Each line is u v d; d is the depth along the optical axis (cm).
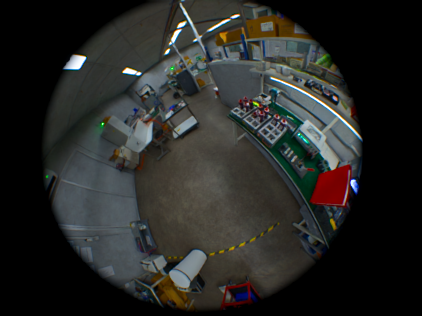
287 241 44.6
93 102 126.9
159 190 189.6
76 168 68.5
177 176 185.9
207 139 196.0
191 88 306.0
